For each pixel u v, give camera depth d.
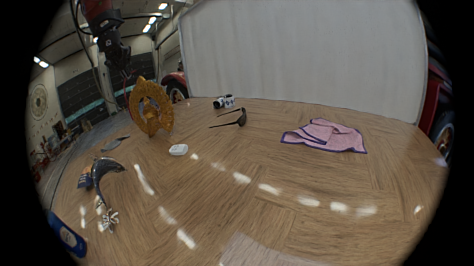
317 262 0.065
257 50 0.643
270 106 0.623
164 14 4.724
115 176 0.230
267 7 0.470
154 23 5.876
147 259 0.069
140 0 2.300
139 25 5.063
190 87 1.118
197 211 0.173
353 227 0.087
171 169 0.275
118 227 0.099
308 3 0.352
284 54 0.575
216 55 0.799
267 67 0.656
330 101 0.537
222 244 0.119
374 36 0.234
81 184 0.125
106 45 0.136
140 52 7.109
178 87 1.827
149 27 6.119
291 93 0.651
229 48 0.722
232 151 0.326
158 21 5.807
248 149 0.327
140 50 7.041
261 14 0.509
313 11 0.367
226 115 0.575
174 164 0.293
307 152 0.279
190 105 0.853
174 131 0.482
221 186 0.225
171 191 0.212
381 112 0.363
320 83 0.539
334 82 0.483
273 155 0.292
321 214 0.134
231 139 0.382
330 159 0.238
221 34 0.700
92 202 0.116
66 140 1.519
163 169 0.275
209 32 0.740
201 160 0.303
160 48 7.979
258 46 0.627
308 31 0.439
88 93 4.021
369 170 0.166
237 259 0.096
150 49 7.801
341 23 0.318
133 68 7.007
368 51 0.297
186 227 0.142
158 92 0.356
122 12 2.634
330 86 0.506
